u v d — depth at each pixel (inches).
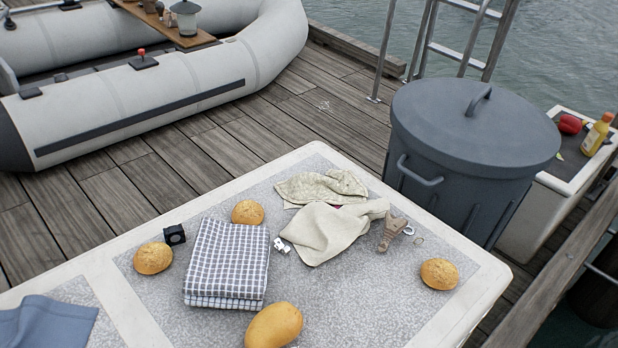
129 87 76.39
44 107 68.65
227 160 81.05
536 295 55.86
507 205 45.60
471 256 36.11
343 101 101.95
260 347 26.75
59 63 100.41
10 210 67.41
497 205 44.83
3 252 61.08
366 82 109.91
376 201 38.15
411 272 34.30
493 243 53.43
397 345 29.34
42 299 29.02
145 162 78.95
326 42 123.37
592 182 79.41
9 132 65.75
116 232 65.48
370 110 99.16
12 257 60.53
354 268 34.22
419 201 47.19
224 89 88.55
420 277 33.97
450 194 44.33
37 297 28.84
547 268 59.56
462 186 43.12
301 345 28.86
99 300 30.44
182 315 29.96
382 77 112.79
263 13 110.23
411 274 34.14
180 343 28.36
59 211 68.01
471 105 43.84
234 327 29.53
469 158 40.46
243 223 36.08
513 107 46.93
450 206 45.31
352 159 84.10
